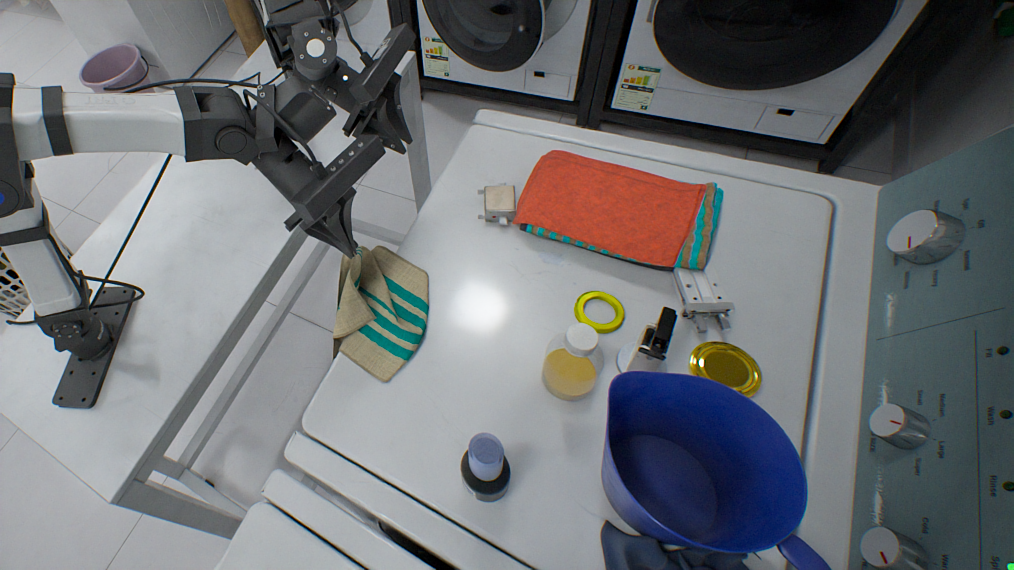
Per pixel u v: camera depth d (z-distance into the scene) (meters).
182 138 0.575
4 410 0.806
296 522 0.637
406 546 0.944
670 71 1.676
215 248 0.900
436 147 2.179
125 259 0.934
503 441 0.628
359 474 0.644
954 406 0.475
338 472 0.651
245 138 0.594
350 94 0.750
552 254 0.758
